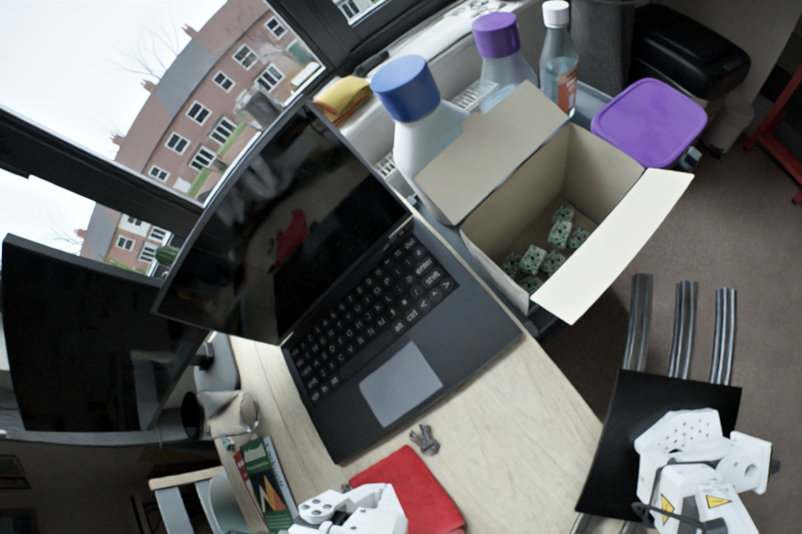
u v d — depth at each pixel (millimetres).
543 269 317
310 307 397
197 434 310
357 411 333
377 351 342
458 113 253
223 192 220
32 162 228
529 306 242
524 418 259
